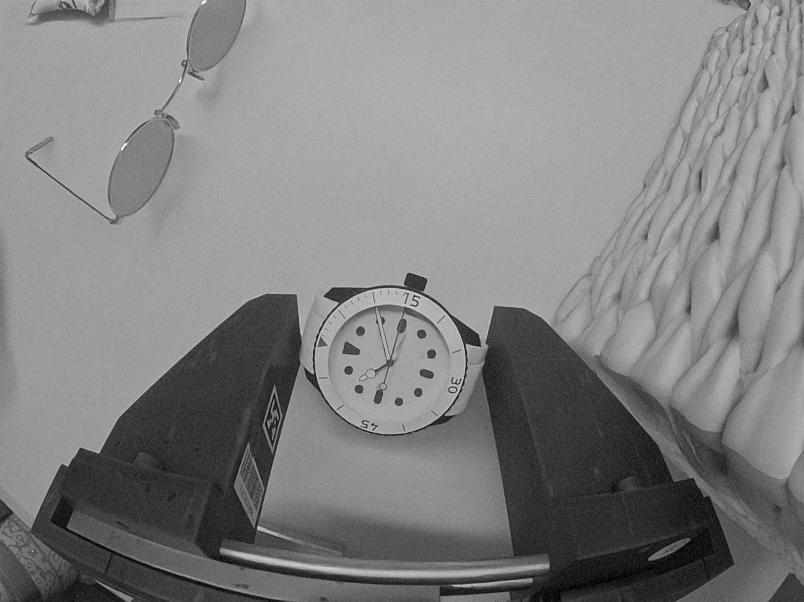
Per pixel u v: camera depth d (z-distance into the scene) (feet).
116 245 0.553
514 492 0.283
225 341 0.332
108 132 0.534
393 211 0.534
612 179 0.516
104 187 0.544
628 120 0.505
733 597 0.595
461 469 0.565
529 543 0.233
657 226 0.386
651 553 0.179
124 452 0.220
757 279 0.185
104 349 0.571
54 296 0.568
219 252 0.547
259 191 0.537
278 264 0.546
